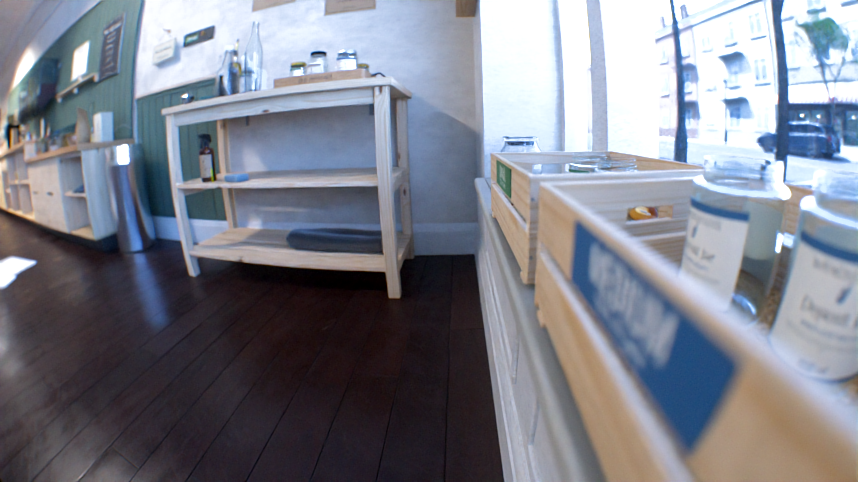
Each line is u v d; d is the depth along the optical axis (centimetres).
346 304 105.3
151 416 34.0
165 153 145.7
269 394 56.2
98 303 64.7
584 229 14.5
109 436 20.6
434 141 149.4
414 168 150.9
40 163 92.5
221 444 36.6
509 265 36.0
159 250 132.1
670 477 5.0
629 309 9.6
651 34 58.3
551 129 102.7
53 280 60.2
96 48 128.5
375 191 152.1
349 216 153.7
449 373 71.7
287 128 147.1
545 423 15.3
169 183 148.4
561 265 18.6
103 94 134.8
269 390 57.6
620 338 10.0
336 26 140.6
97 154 109.3
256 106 102.5
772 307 16.4
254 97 99.2
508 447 37.6
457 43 143.2
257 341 76.3
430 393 64.2
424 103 146.9
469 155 150.5
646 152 61.8
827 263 8.0
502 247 41.9
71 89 126.8
